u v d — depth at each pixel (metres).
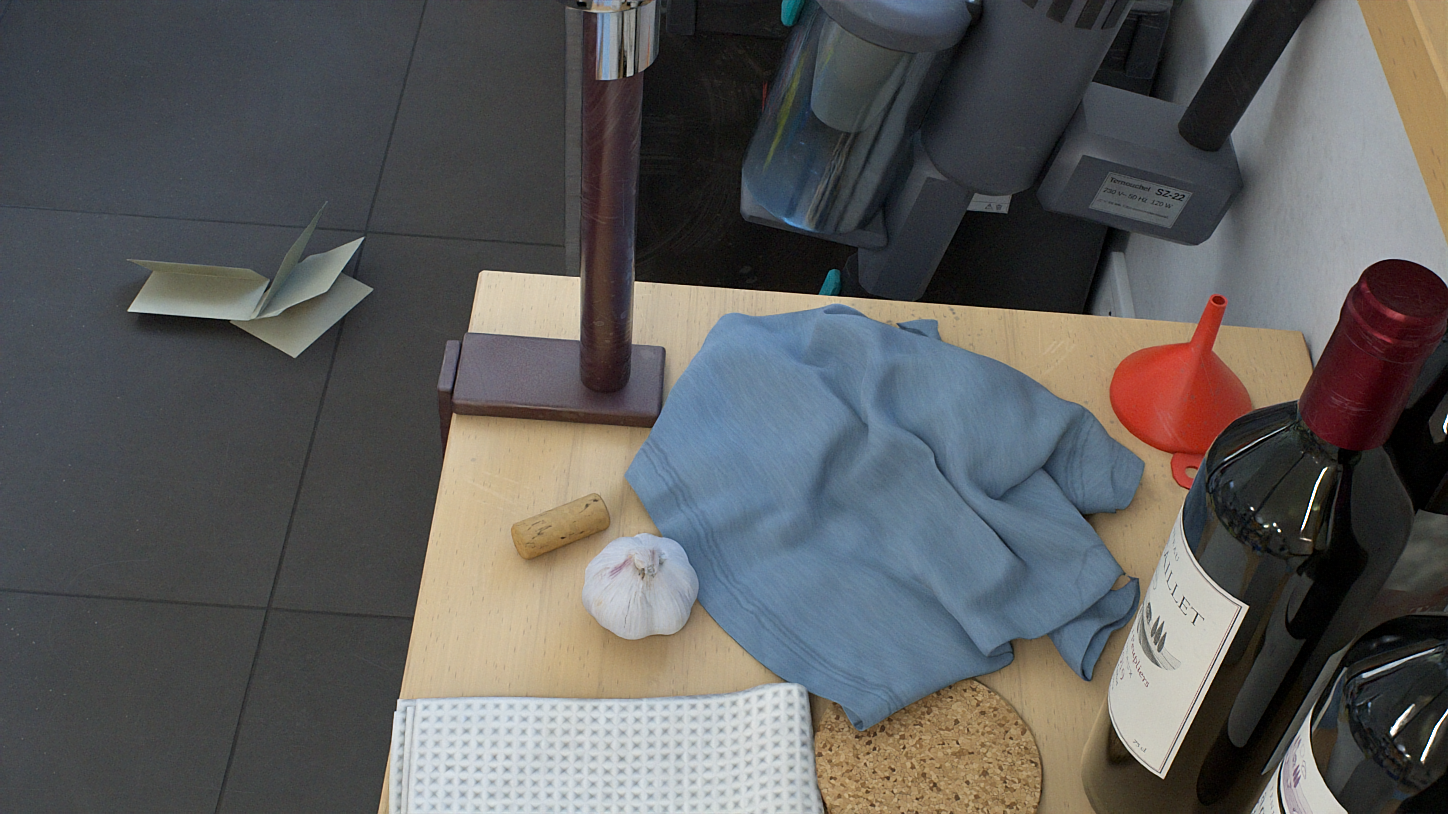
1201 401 0.886
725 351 0.889
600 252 0.807
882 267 1.126
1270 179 1.050
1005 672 0.795
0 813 1.686
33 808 1.692
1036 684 0.792
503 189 2.354
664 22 1.234
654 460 0.847
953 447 0.836
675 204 1.359
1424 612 0.692
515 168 2.385
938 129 1.050
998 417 0.849
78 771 1.723
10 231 2.233
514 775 0.735
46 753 1.733
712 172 1.334
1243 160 1.104
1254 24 0.997
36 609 1.848
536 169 2.386
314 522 1.952
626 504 0.846
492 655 0.782
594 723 0.752
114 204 2.281
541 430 0.874
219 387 2.078
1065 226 1.362
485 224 2.304
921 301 1.427
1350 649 0.710
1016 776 0.751
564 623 0.796
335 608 1.876
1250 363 0.942
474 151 2.403
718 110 1.290
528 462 0.859
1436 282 0.542
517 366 0.886
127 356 2.101
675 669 0.784
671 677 0.781
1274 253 1.034
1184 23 1.262
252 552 1.918
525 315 0.928
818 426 0.853
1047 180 1.063
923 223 1.097
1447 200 0.336
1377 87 0.893
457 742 0.742
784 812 0.725
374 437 2.043
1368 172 0.897
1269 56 1.006
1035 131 1.022
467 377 0.878
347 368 2.113
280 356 2.119
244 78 2.476
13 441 2.000
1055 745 0.771
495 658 0.781
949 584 0.805
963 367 0.869
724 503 0.831
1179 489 0.877
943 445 0.847
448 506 0.837
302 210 2.298
